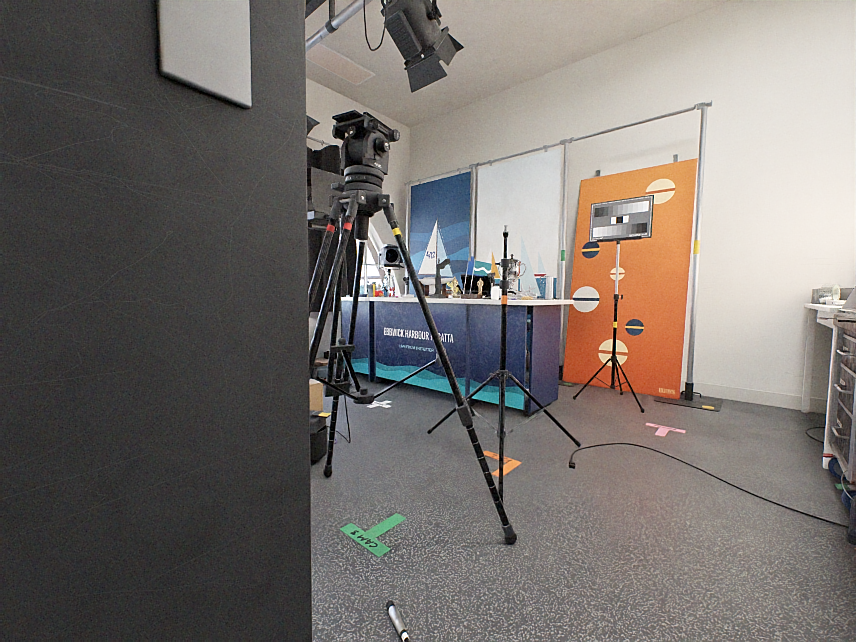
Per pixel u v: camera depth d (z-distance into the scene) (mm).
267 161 227
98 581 172
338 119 1072
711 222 2920
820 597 991
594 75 3438
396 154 4825
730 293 2862
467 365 2626
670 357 2908
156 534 190
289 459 249
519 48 3354
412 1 1591
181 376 196
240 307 218
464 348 2637
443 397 2874
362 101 4305
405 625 897
